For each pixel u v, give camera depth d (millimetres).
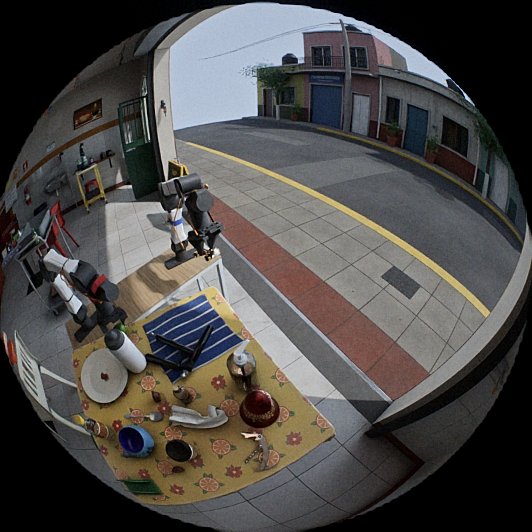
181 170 2074
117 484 540
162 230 2624
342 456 909
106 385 563
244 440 488
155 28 640
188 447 389
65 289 659
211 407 542
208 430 506
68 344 1396
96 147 3194
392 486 591
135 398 554
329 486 750
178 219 967
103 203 3493
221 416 528
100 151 3310
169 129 2572
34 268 2169
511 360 220
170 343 687
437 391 580
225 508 632
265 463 428
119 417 491
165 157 2801
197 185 691
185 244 1100
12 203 2051
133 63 2341
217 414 541
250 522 520
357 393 1221
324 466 874
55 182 2684
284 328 1626
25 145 1444
